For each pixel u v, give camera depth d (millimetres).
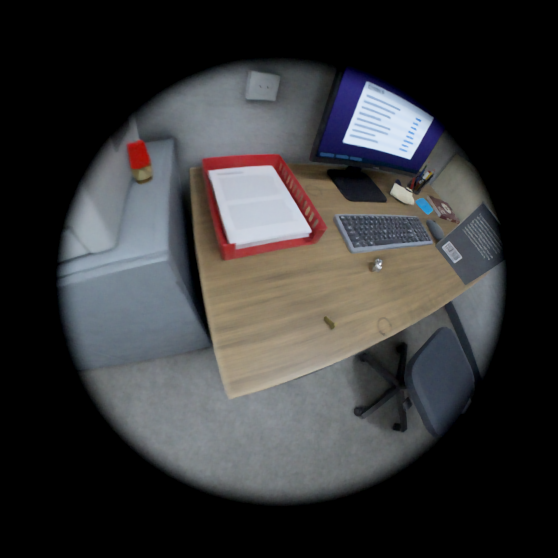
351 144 510
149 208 330
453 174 888
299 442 883
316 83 438
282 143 621
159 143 442
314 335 414
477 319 1250
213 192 529
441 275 612
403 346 1183
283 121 543
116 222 272
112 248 268
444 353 761
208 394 914
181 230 538
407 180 926
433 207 851
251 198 523
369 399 1061
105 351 573
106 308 342
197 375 946
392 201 751
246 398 947
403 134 504
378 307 482
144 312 420
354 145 516
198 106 415
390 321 471
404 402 711
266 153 641
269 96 431
